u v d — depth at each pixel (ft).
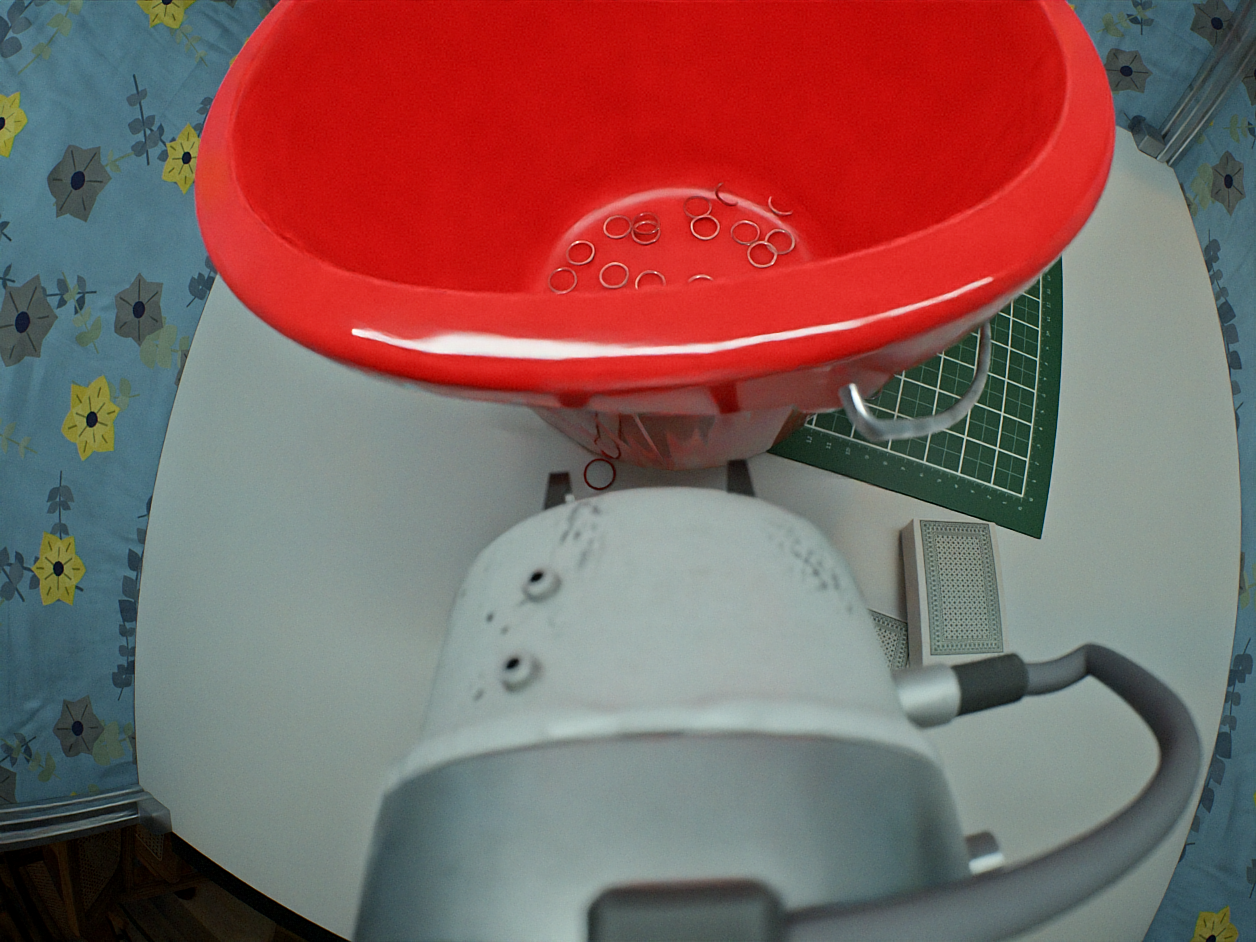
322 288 0.348
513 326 0.323
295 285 0.353
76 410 1.053
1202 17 0.587
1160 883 0.826
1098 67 0.319
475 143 0.949
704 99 1.059
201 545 1.338
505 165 1.052
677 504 0.306
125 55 0.794
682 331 0.310
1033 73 0.385
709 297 0.312
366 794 1.161
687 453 0.922
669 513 0.299
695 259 1.277
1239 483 1.013
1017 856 0.953
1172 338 1.117
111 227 1.028
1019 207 0.302
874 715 0.173
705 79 1.004
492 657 0.248
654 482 1.219
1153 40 0.821
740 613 0.245
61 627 1.010
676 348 0.309
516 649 0.245
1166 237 1.167
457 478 1.272
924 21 0.571
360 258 0.622
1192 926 0.607
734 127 1.115
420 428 1.307
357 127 0.669
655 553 0.274
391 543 1.264
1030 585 1.078
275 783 1.189
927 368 1.183
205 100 1.195
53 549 0.995
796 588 0.267
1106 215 1.204
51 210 0.786
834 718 0.165
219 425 1.399
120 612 1.262
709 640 0.232
